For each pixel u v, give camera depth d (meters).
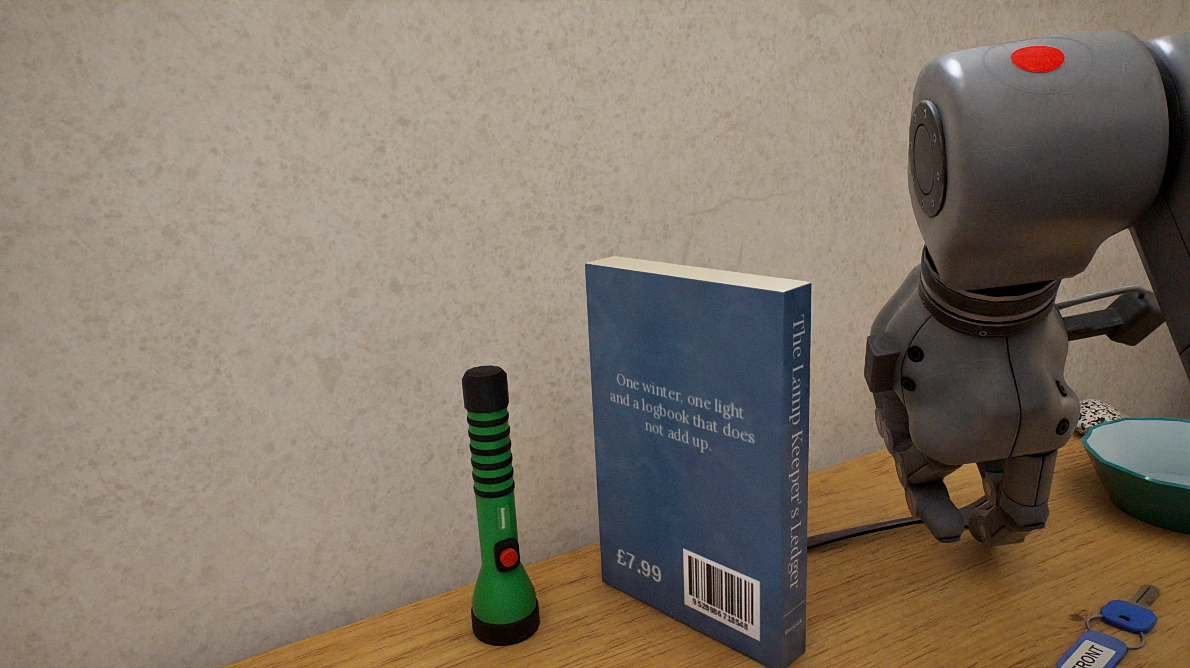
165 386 0.440
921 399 0.426
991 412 0.396
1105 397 0.871
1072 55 0.319
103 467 0.434
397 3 0.455
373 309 0.484
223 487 0.465
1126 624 0.452
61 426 0.421
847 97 0.621
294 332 0.466
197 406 0.450
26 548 0.425
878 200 0.658
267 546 0.484
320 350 0.474
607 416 0.482
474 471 0.452
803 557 0.429
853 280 0.664
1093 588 0.490
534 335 0.538
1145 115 0.307
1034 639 0.449
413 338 0.499
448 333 0.509
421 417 0.512
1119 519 0.563
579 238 0.539
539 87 0.504
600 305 0.466
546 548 0.577
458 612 0.498
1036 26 0.703
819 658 0.442
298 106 0.442
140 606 0.457
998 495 0.477
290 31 0.433
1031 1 0.693
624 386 0.466
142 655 0.463
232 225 0.439
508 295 0.523
